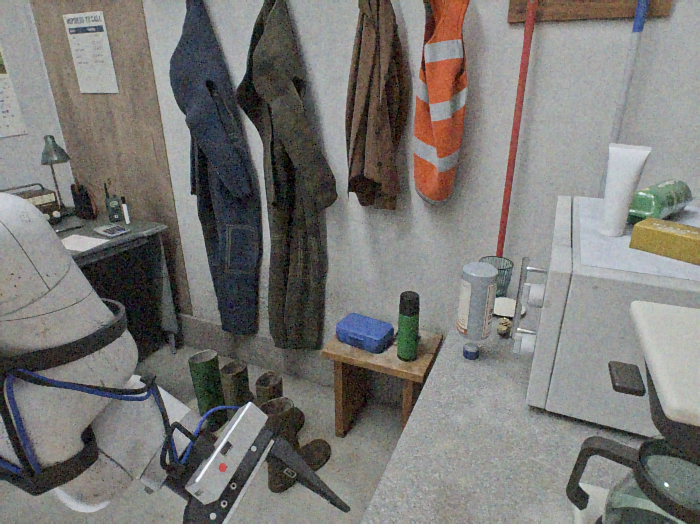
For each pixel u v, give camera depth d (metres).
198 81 1.816
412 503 0.625
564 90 1.427
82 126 2.346
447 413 0.786
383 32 1.455
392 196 1.653
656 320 0.458
